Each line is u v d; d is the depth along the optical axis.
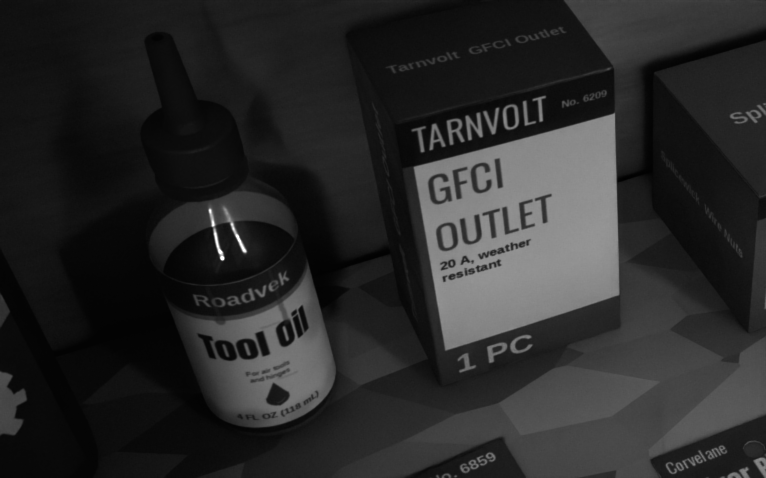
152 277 0.491
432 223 0.422
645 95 0.551
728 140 0.472
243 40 0.446
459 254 0.436
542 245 0.451
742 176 0.459
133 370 0.476
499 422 0.466
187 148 0.376
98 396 0.467
